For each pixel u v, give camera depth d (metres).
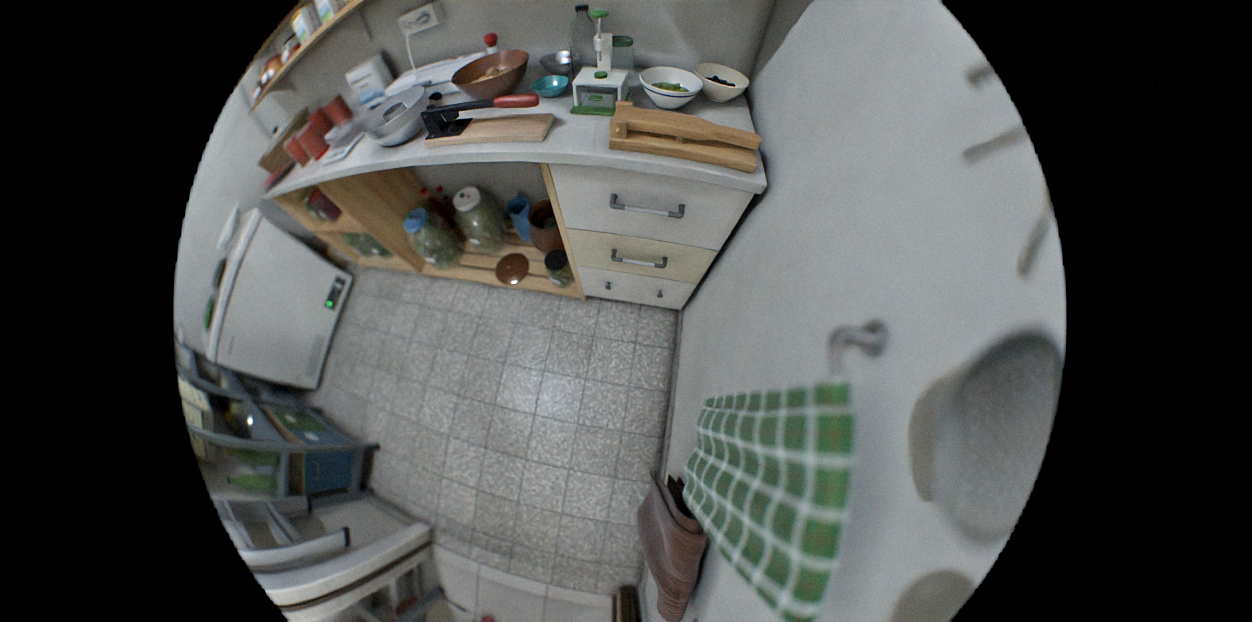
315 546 0.331
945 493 0.062
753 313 0.489
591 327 1.238
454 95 0.566
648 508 0.670
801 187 0.349
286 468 0.464
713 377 0.659
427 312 1.251
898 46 0.103
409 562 0.697
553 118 0.490
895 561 0.095
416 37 0.463
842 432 0.160
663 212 0.557
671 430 1.020
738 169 0.447
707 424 0.407
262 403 0.615
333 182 0.632
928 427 0.119
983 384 0.059
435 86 0.541
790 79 0.352
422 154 0.473
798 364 0.321
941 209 0.120
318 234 0.941
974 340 0.091
